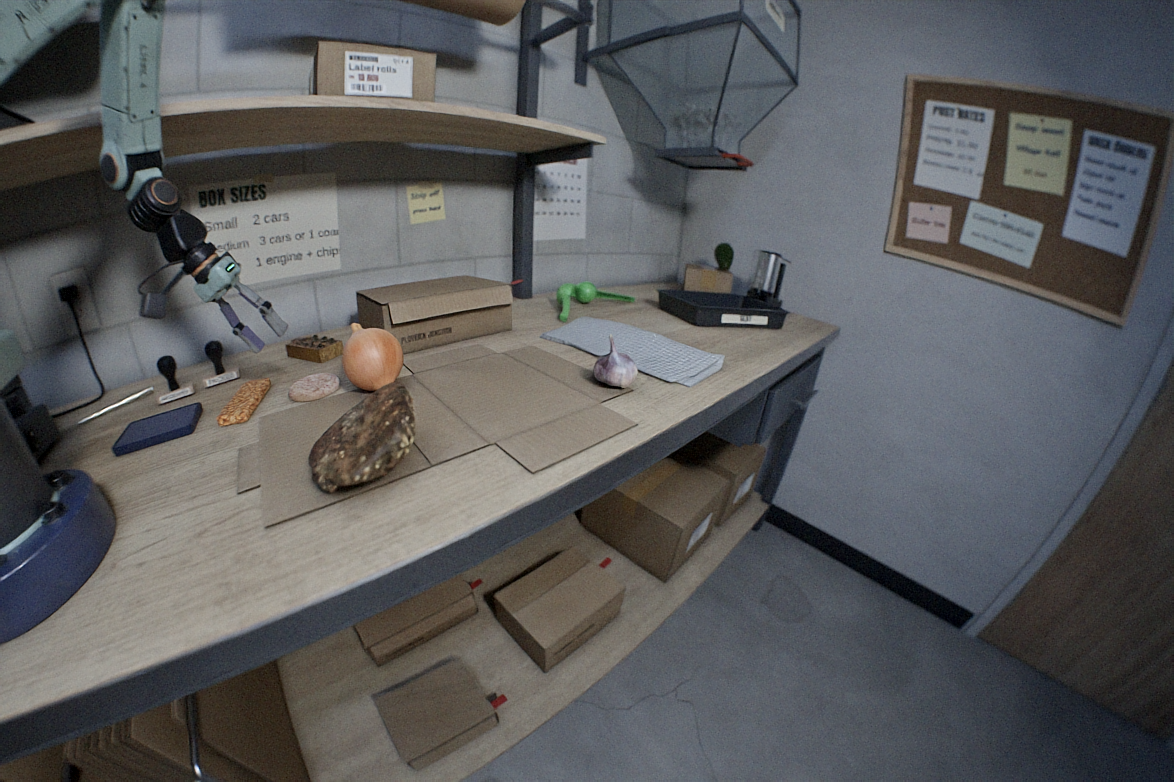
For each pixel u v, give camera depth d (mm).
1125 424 416
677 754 706
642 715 811
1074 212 425
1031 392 637
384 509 269
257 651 166
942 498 910
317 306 698
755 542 1397
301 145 537
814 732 701
